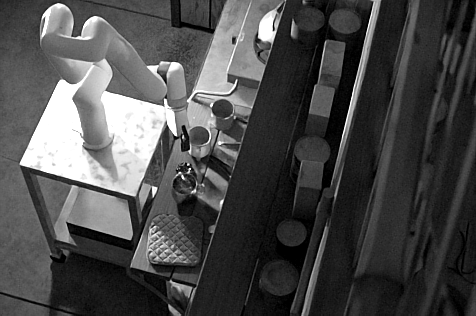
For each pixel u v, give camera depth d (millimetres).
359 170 1318
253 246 1931
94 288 3559
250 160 2049
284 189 2011
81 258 3627
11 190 3783
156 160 3897
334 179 1871
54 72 4131
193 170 2940
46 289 3546
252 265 1906
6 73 4116
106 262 3623
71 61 2595
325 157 1941
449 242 461
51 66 4149
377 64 1428
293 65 2203
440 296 489
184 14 4206
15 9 4329
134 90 4095
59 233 3441
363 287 549
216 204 2888
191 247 2788
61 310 3505
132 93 4085
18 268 3589
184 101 2746
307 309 1374
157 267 2758
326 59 2065
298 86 2169
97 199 3416
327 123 2037
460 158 3974
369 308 539
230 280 1885
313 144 1959
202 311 1844
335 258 1239
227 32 3277
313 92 2050
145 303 3534
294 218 1973
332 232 1261
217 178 2941
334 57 2069
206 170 2979
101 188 2872
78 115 2813
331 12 2304
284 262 1834
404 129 613
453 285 2578
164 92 2640
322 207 1348
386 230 569
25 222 3703
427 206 582
